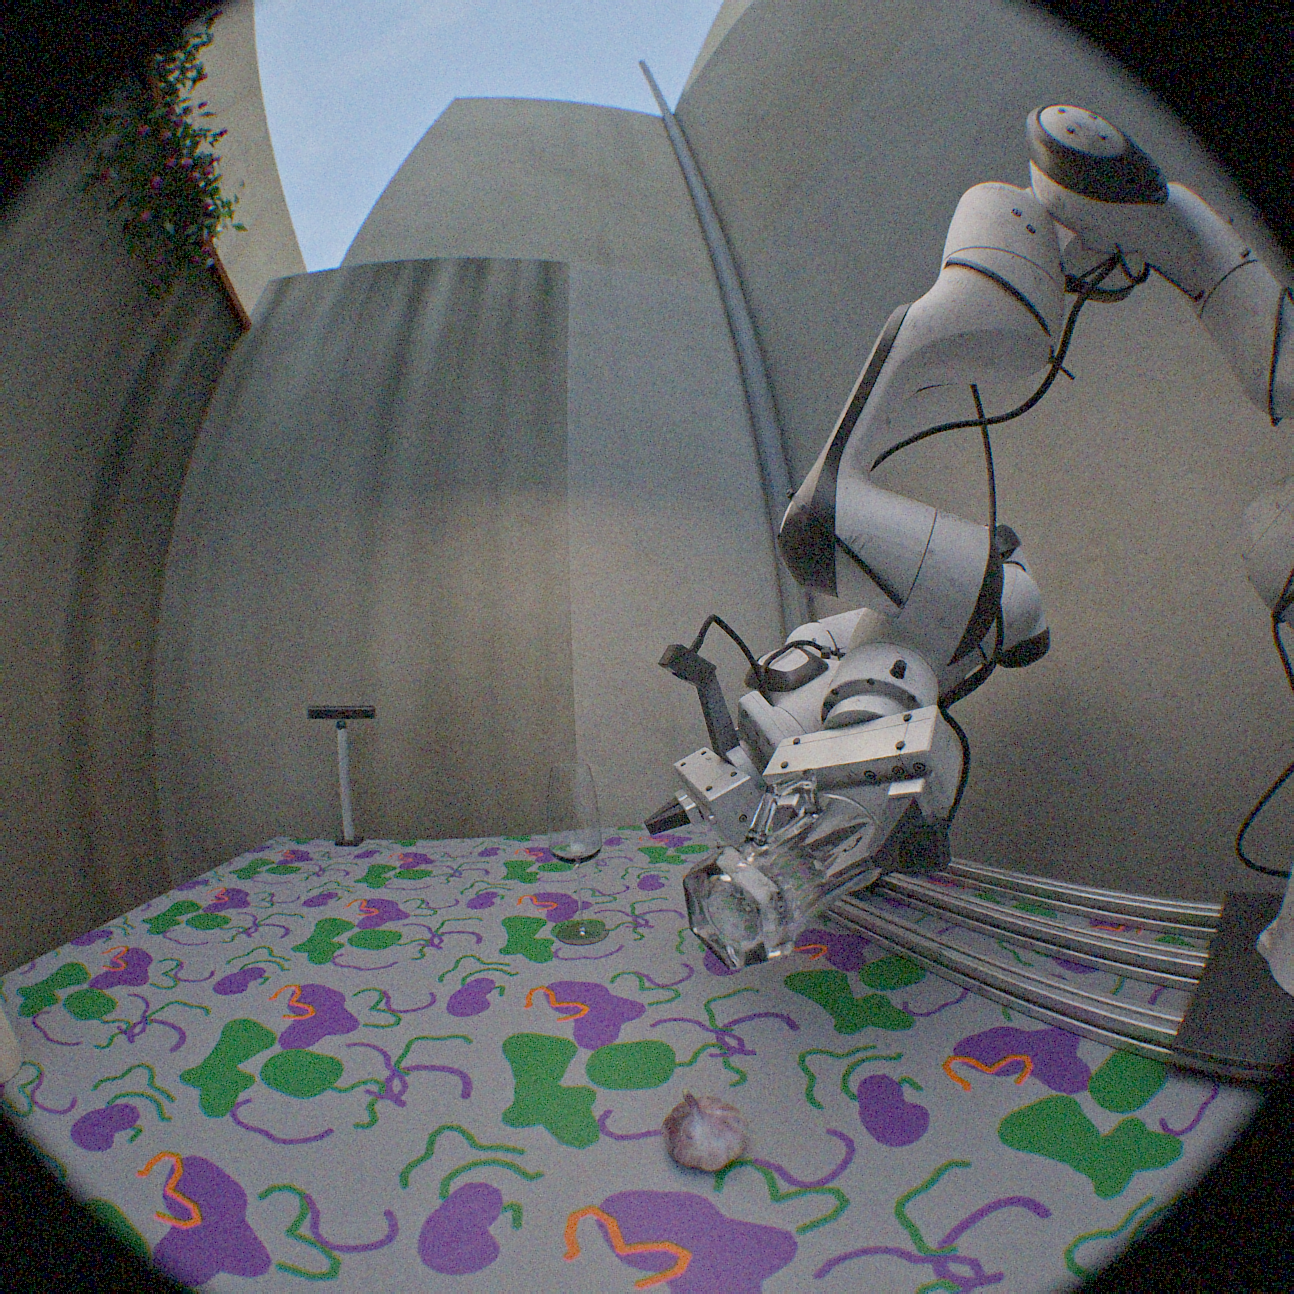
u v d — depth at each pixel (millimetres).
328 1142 146
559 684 1244
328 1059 237
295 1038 250
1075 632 574
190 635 972
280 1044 234
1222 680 283
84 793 561
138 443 720
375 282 1242
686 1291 69
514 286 1381
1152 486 379
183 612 970
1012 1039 196
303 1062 222
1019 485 658
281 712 1035
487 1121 207
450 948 484
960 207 180
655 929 548
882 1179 121
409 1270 63
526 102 1669
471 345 1306
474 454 1264
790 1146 172
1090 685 543
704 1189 147
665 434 1430
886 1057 237
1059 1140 79
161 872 810
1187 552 335
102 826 605
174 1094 114
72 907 409
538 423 1328
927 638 300
